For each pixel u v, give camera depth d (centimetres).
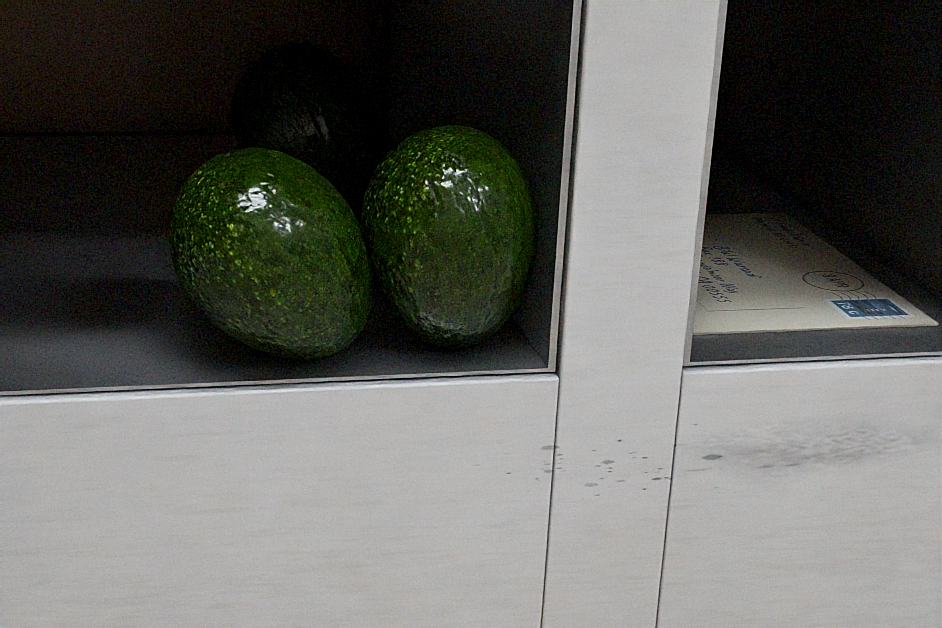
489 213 56.4
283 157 56.3
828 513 64.8
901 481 65.0
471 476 60.4
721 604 65.2
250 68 75.2
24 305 63.6
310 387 57.6
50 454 56.2
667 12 55.3
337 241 55.7
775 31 86.0
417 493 60.1
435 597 62.0
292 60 74.5
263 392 57.2
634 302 59.2
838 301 68.3
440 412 59.1
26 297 64.5
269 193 54.5
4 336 60.3
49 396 55.8
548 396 59.8
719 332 64.1
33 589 58.0
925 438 64.5
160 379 57.1
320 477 58.9
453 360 60.1
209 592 59.7
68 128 90.8
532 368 59.8
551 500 61.6
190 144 89.4
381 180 57.5
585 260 58.1
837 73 78.7
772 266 72.5
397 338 62.1
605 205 57.5
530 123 61.2
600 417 60.7
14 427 55.5
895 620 67.6
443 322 58.4
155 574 58.9
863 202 76.4
